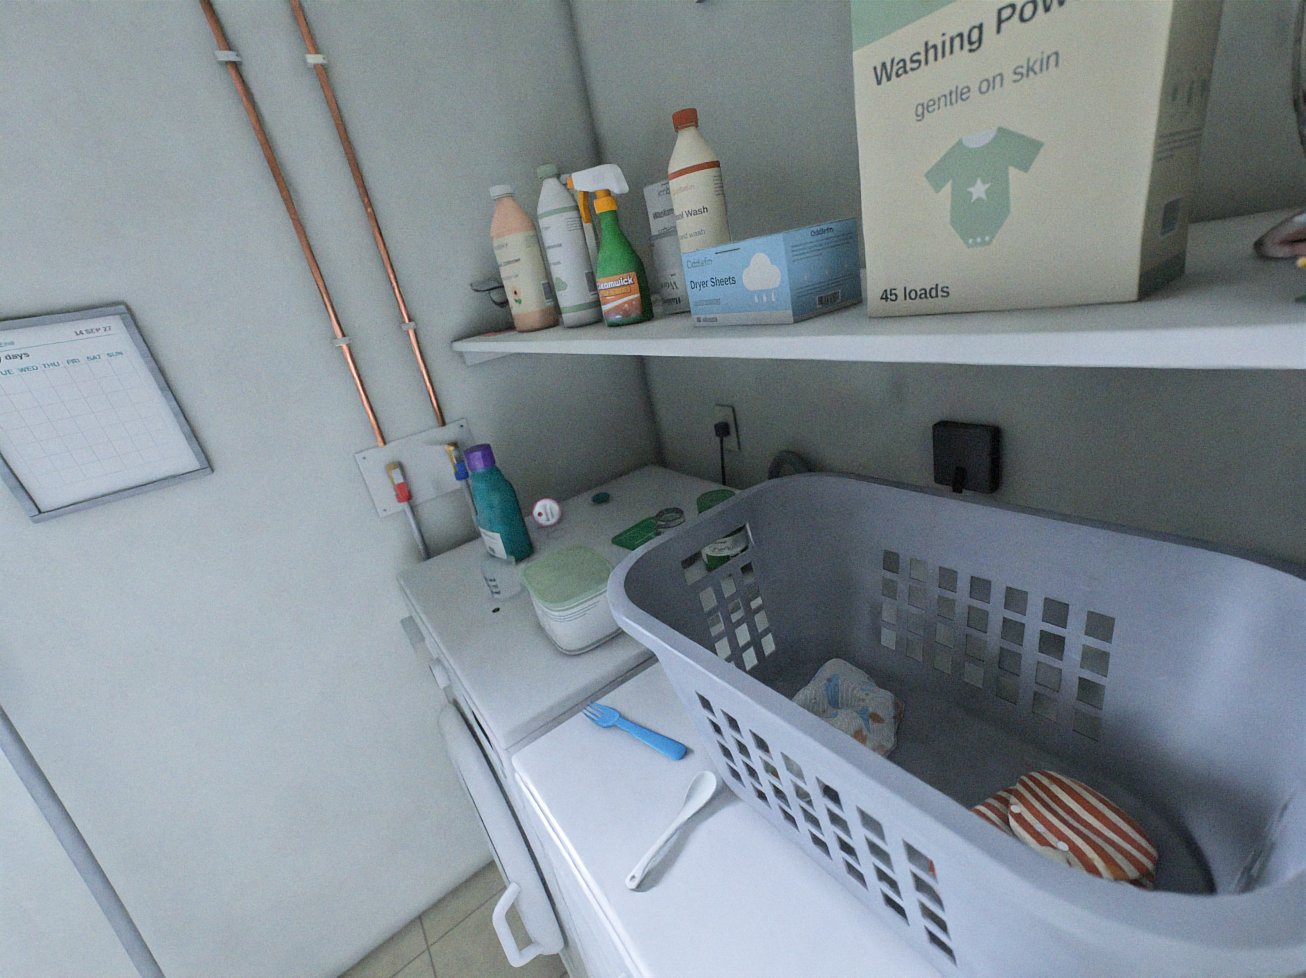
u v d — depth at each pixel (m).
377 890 1.504
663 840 0.563
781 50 0.981
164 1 1.009
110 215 1.013
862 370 1.078
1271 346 0.271
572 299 1.013
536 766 0.693
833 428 1.187
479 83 1.302
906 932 0.441
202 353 1.109
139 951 1.112
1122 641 0.505
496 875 1.642
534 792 0.661
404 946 1.518
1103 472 0.814
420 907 1.584
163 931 1.253
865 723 0.609
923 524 0.633
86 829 1.148
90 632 1.094
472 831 1.634
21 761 1.020
